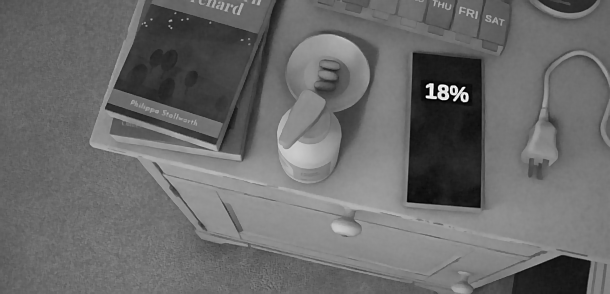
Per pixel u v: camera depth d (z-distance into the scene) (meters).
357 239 0.886
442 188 0.591
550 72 0.626
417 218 0.594
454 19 0.626
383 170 0.607
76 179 1.248
